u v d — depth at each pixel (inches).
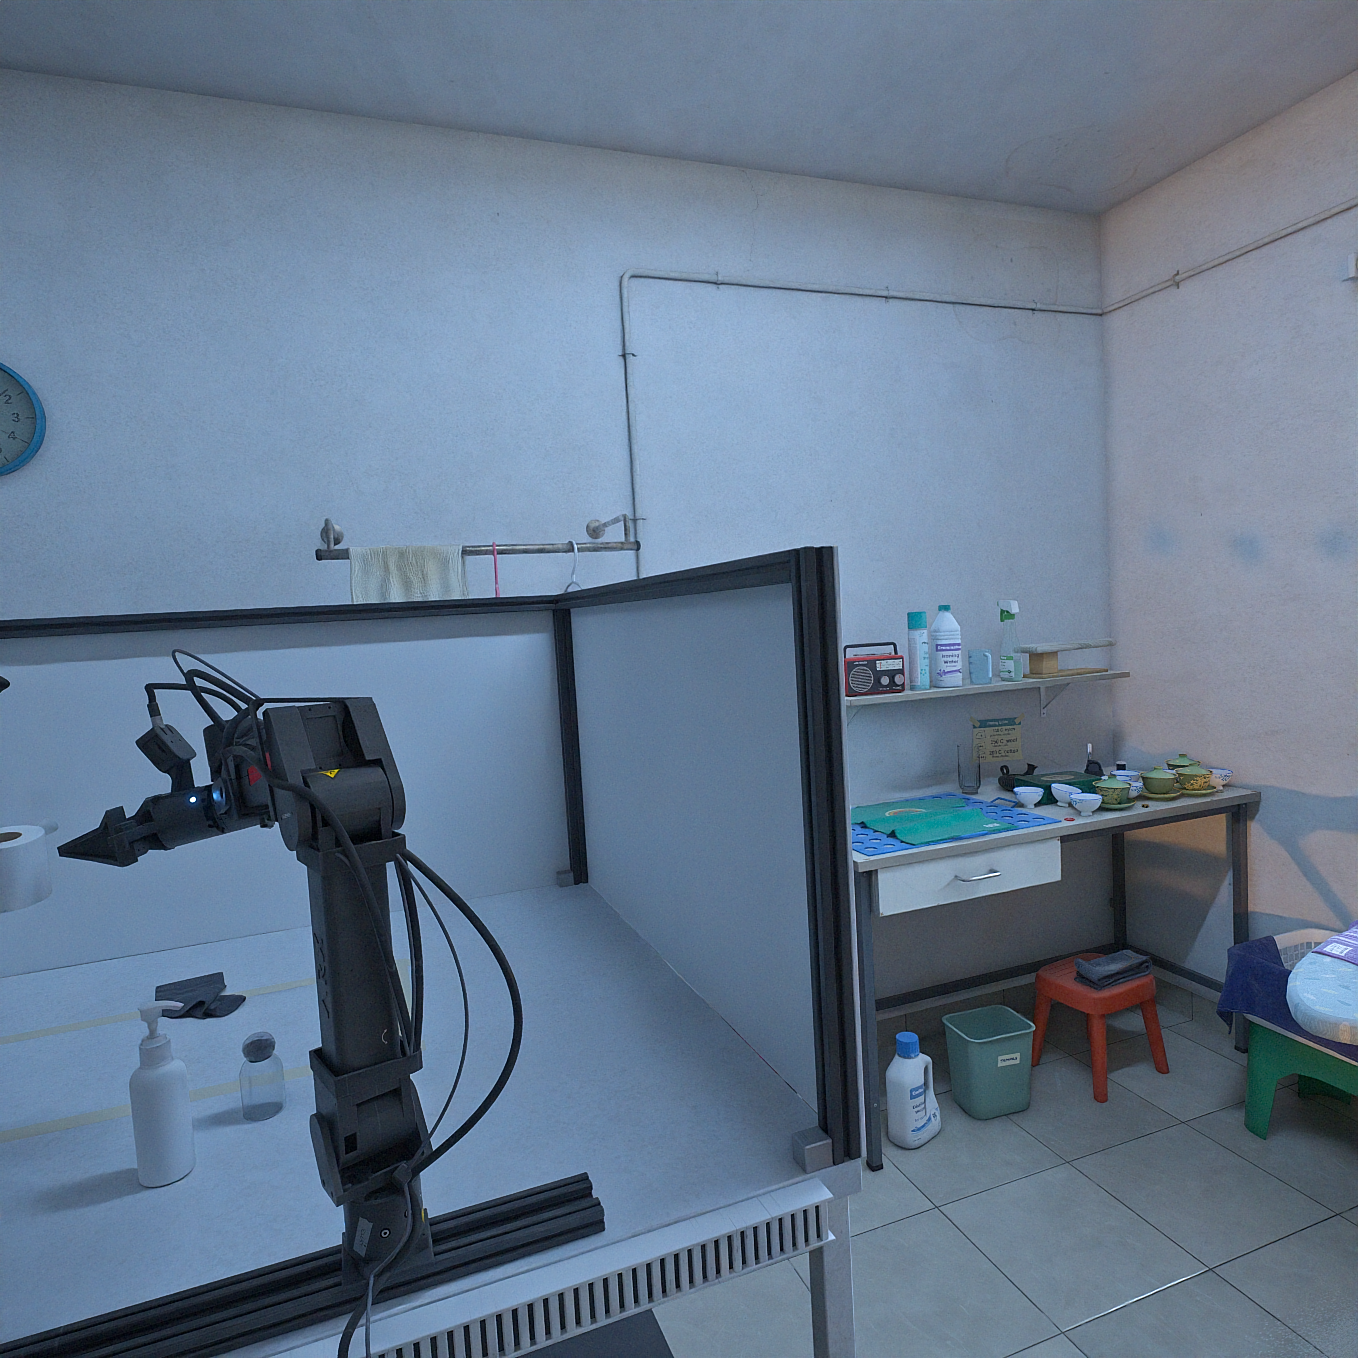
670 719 48.98
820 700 31.59
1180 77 87.85
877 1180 86.48
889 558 109.80
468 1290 27.77
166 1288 28.46
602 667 61.12
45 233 77.82
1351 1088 81.45
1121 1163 86.90
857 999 32.71
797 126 92.71
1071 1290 71.44
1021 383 115.74
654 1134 35.37
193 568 82.99
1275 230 97.15
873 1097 87.41
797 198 103.26
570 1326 27.83
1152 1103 96.72
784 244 102.93
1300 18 79.71
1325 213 91.40
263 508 84.86
